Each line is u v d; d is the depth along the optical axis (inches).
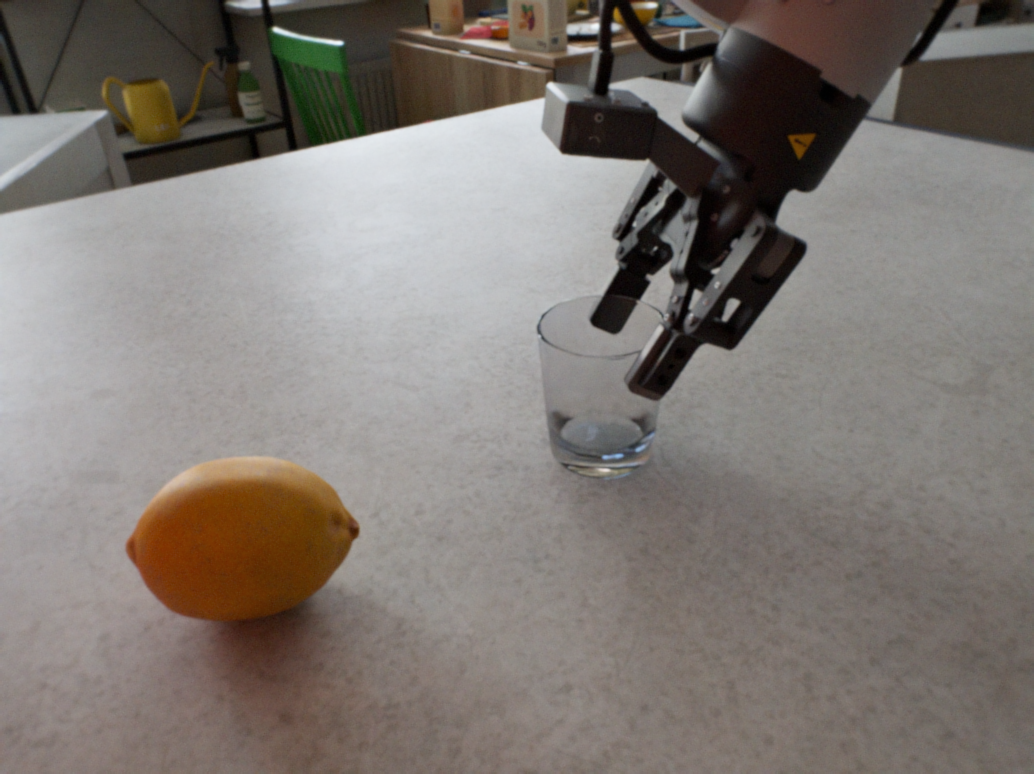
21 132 58.93
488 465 18.13
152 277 28.15
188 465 18.63
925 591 14.41
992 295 24.13
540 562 15.46
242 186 36.66
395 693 13.07
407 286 26.56
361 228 31.37
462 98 92.58
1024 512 16.05
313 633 14.22
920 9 13.14
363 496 17.39
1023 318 22.84
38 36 86.62
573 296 25.36
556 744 12.17
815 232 28.96
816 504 16.52
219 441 19.41
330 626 14.33
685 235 14.96
